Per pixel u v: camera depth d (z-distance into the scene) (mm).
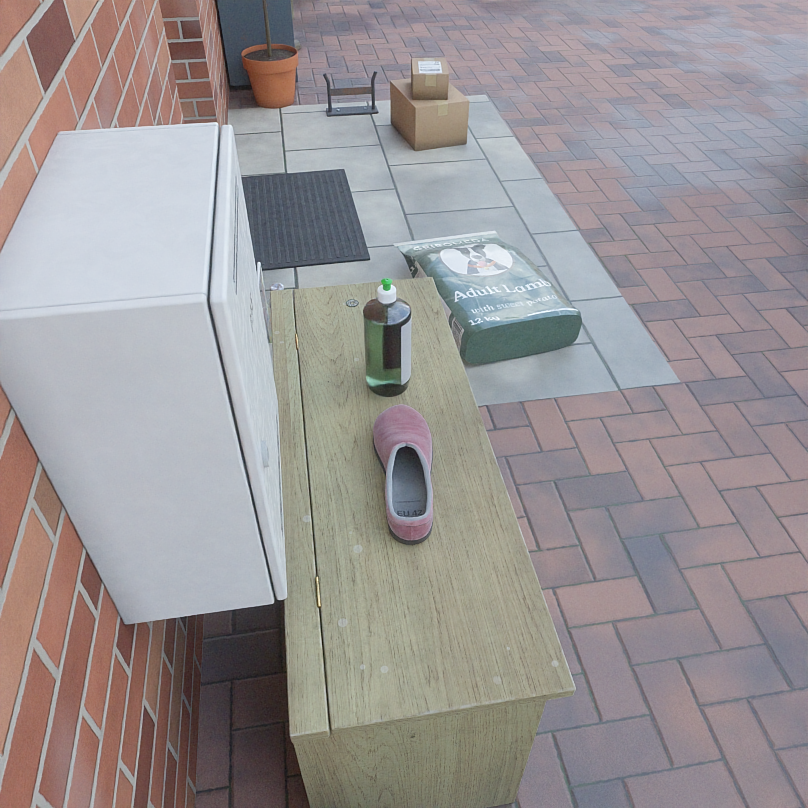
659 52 4298
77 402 685
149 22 1641
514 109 3621
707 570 1605
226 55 3663
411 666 955
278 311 1549
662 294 2409
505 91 3807
